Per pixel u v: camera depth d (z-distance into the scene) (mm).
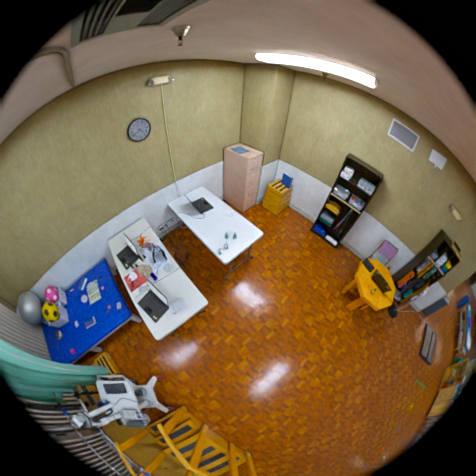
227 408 1510
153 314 1657
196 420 1316
